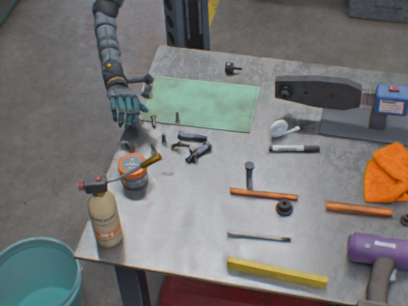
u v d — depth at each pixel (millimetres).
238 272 1800
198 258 1831
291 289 1764
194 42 2800
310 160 2029
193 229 1890
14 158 3248
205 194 1964
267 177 1995
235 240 1863
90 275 2836
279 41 3705
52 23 3866
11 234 2977
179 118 2148
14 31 3833
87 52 3702
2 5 3820
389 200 1907
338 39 3699
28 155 3257
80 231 2975
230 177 1999
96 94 3499
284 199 1912
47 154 3257
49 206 3065
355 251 1751
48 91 3524
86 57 3677
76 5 3960
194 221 1906
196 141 2091
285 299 2261
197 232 1883
